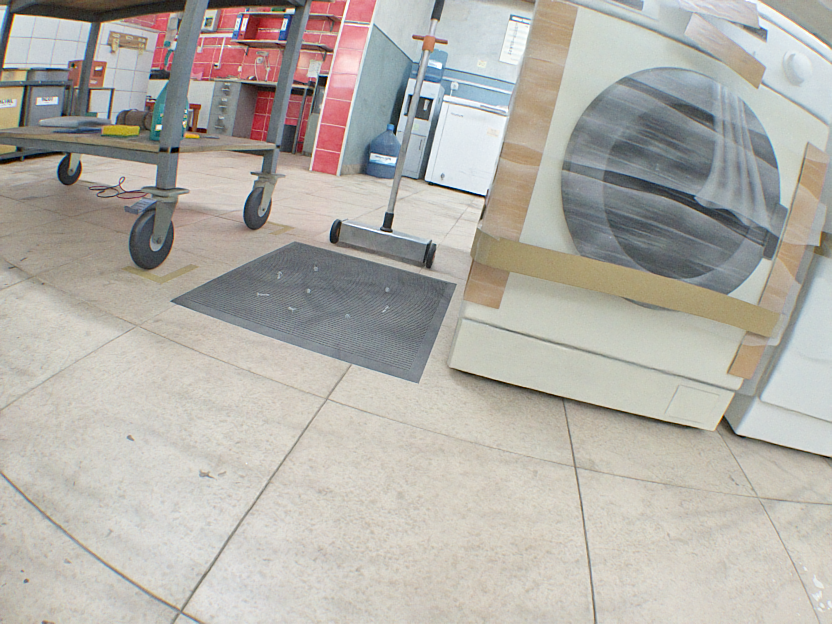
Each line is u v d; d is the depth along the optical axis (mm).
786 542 478
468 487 538
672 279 615
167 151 829
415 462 563
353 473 516
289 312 878
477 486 543
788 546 469
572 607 377
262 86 4393
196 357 648
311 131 4139
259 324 800
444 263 1514
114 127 878
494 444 638
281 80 1231
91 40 1247
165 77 4402
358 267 1248
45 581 225
